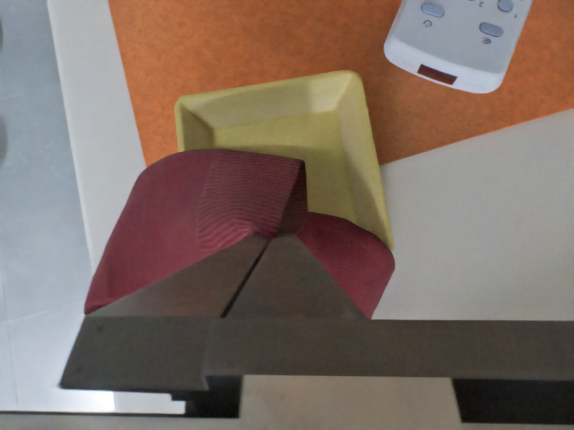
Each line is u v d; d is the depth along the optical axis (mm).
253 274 84
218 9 229
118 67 227
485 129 207
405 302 195
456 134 208
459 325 51
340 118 205
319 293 70
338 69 218
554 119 209
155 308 62
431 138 208
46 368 1035
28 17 1242
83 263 1084
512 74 212
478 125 208
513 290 194
